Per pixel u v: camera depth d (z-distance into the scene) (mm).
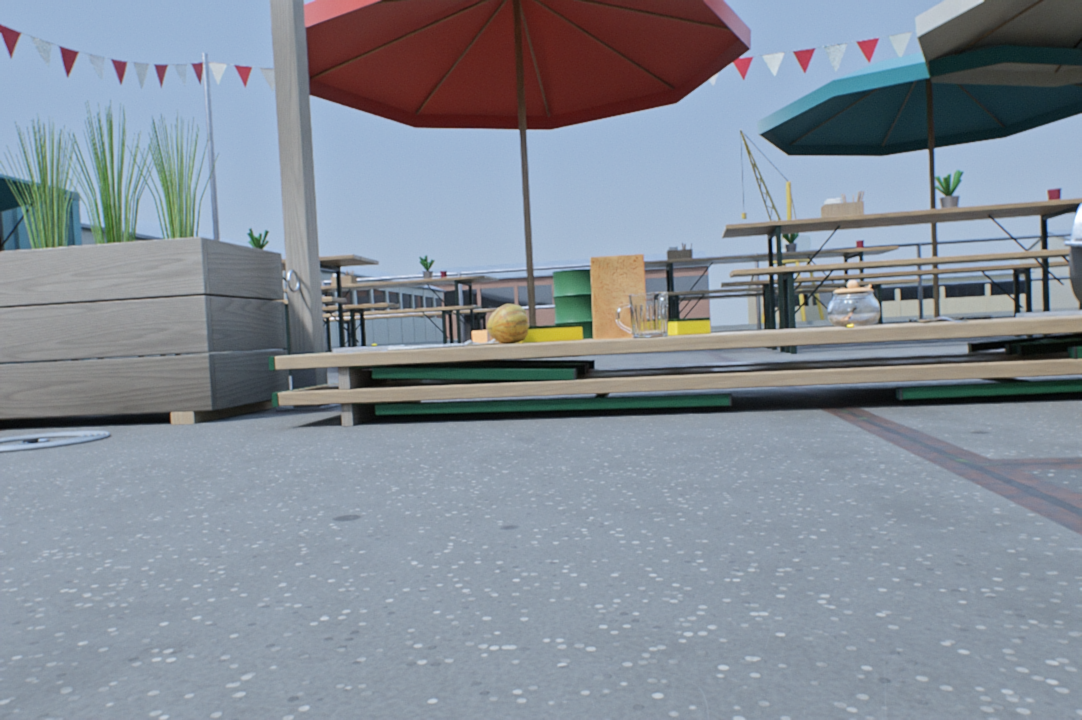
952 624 426
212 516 803
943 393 1445
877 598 471
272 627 474
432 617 477
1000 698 342
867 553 563
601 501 780
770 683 367
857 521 653
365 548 647
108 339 1884
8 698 393
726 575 529
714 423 1361
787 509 707
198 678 406
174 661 430
